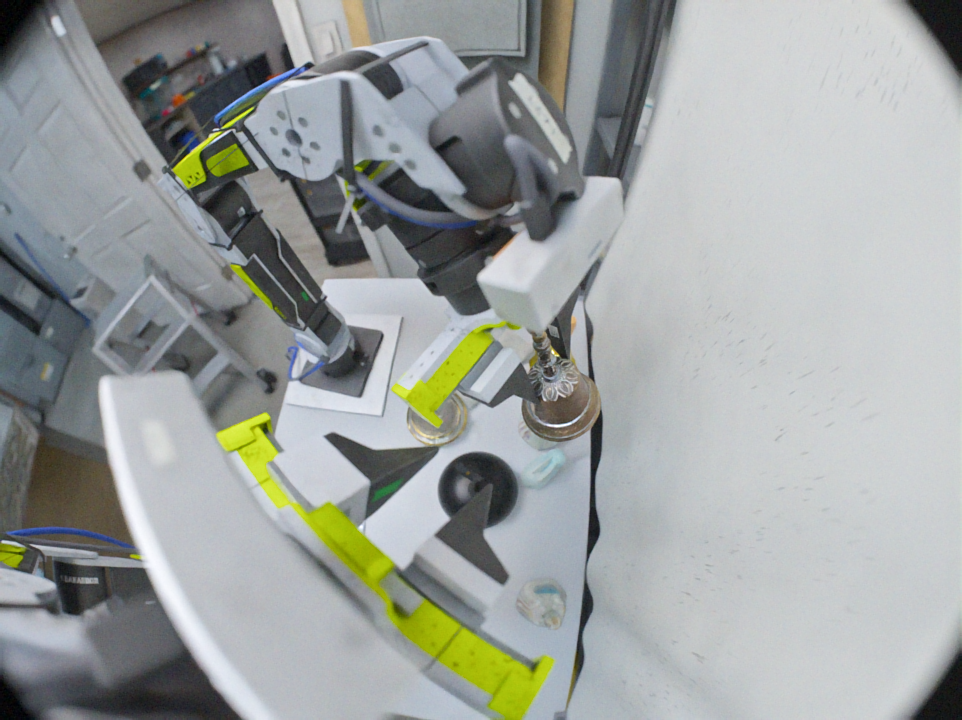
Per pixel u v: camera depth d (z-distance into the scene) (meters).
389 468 0.153
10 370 0.936
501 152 0.104
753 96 0.127
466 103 0.101
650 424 0.361
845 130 0.065
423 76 0.131
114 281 1.176
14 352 0.981
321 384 0.587
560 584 0.443
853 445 0.085
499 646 0.100
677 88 0.221
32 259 1.026
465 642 0.095
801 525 0.108
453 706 0.350
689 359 0.275
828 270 0.107
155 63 1.505
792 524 0.115
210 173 0.163
